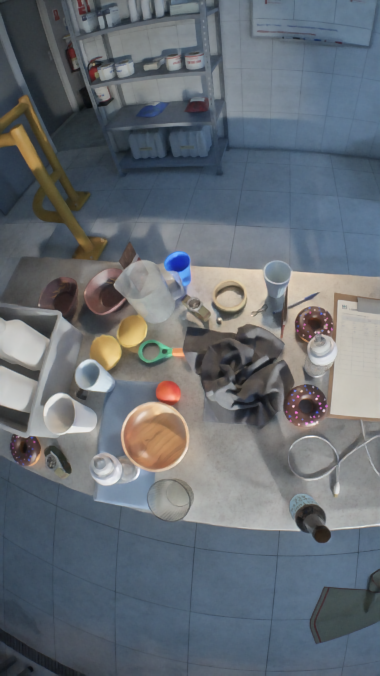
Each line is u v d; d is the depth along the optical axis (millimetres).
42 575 700
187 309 731
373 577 832
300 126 2385
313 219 2091
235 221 2073
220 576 870
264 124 2396
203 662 526
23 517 889
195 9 1311
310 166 2468
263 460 531
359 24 1551
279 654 577
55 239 1994
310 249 1932
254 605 775
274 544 976
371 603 724
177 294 756
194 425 571
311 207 2163
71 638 476
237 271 799
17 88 1870
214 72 1993
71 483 467
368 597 757
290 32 1672
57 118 3122
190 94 2163
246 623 707
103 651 471
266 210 2138
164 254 1903
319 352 523
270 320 717
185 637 627
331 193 2262
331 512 463
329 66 1887
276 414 588
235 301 746
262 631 676
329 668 493
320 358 524
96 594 713
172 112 2074
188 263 747
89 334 682
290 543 977
